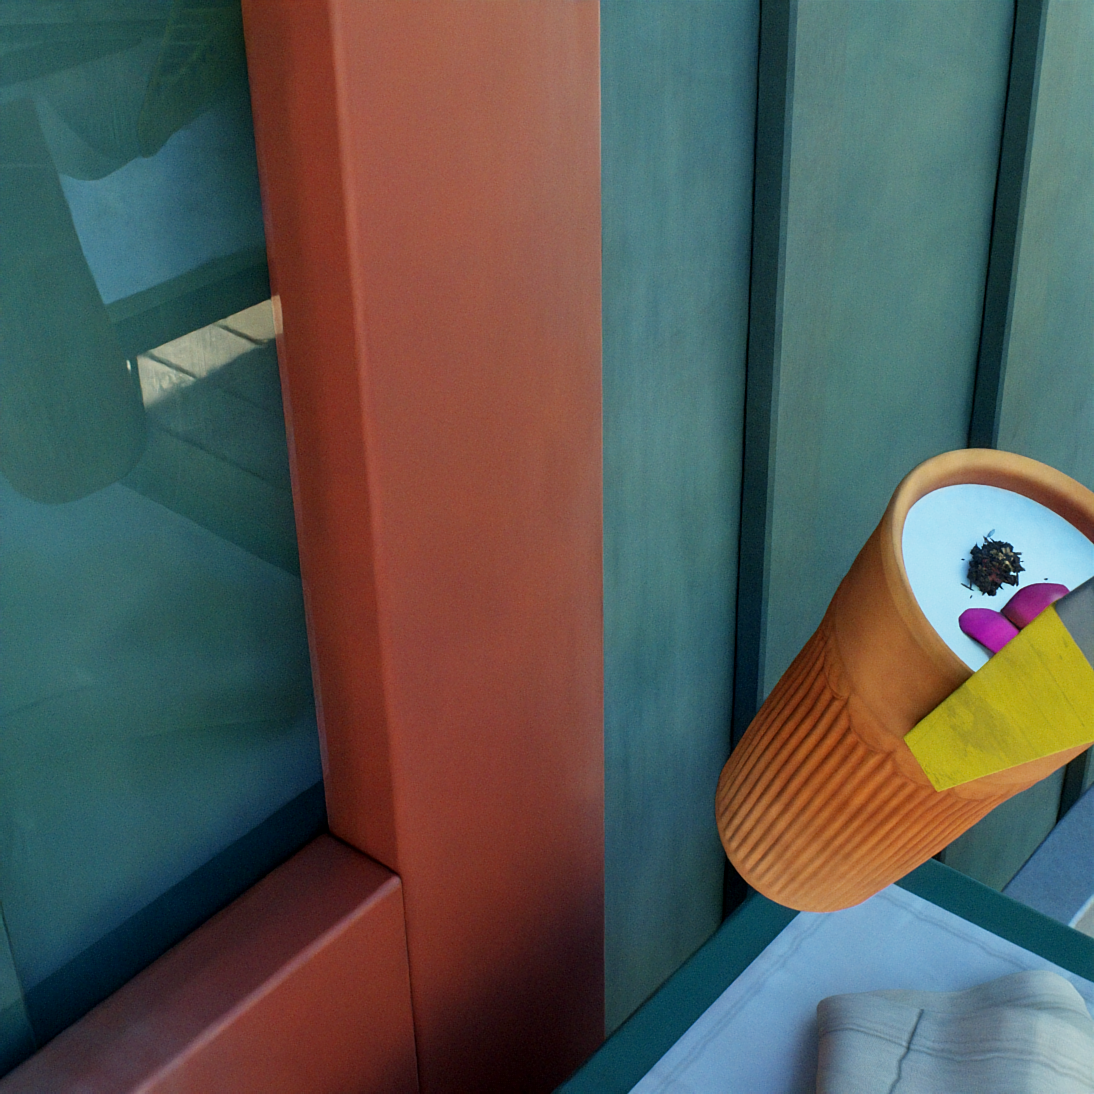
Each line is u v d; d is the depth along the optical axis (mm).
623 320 848
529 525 701
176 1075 643
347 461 625
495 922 777
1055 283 1227
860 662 498
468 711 710
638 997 1091
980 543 509
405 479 634
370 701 678
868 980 761
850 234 987
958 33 1009
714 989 761
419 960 741
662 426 904
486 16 589
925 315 1090
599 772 803
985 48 1039
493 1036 807
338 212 575
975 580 498
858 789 521
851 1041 707
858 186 977
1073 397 1321
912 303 1072
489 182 617
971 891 803
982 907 795
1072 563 517
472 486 665
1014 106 1076
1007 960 769
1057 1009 728
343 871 714
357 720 688
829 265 940
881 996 745
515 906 785
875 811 524
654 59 801
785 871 561
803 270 921
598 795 809
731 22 837
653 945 1084
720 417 944
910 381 1103
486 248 627
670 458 919
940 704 458
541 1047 845
